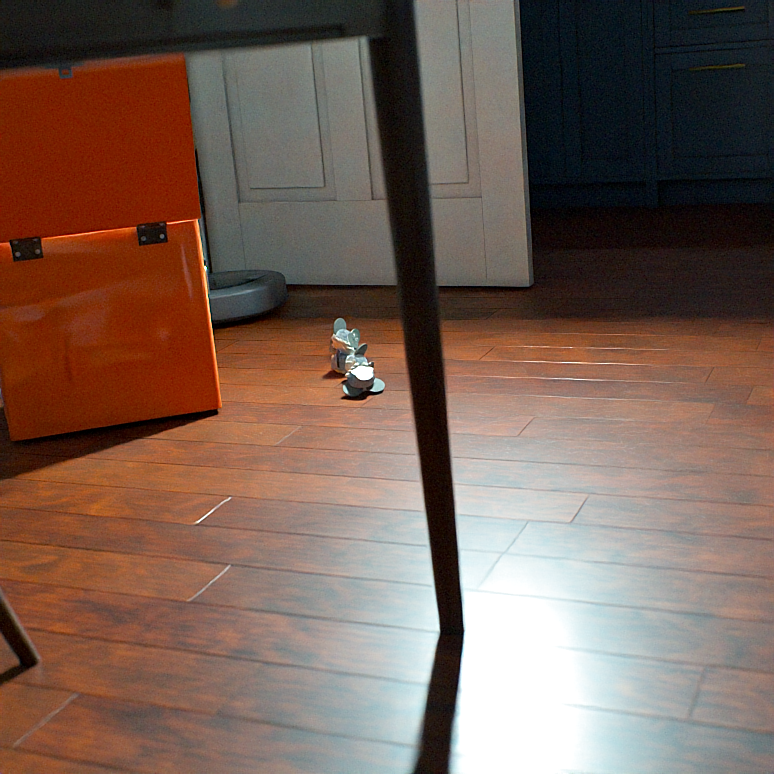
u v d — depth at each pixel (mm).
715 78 3873
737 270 3021
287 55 3100
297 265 3262
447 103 2958
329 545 1614
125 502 1832
